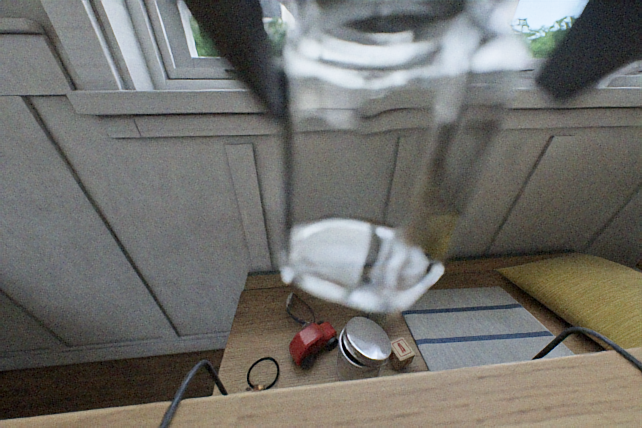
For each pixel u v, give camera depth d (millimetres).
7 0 329
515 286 596
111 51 372
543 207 655
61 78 377
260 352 445
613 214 699
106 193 504
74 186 479
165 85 459
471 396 147
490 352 434
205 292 714
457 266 672
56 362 826
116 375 803
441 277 630
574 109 487
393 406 143
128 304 710
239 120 434
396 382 155
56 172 460
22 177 467
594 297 454
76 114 415
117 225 551
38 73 370
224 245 618
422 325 487
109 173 480
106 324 754
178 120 424
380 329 384
